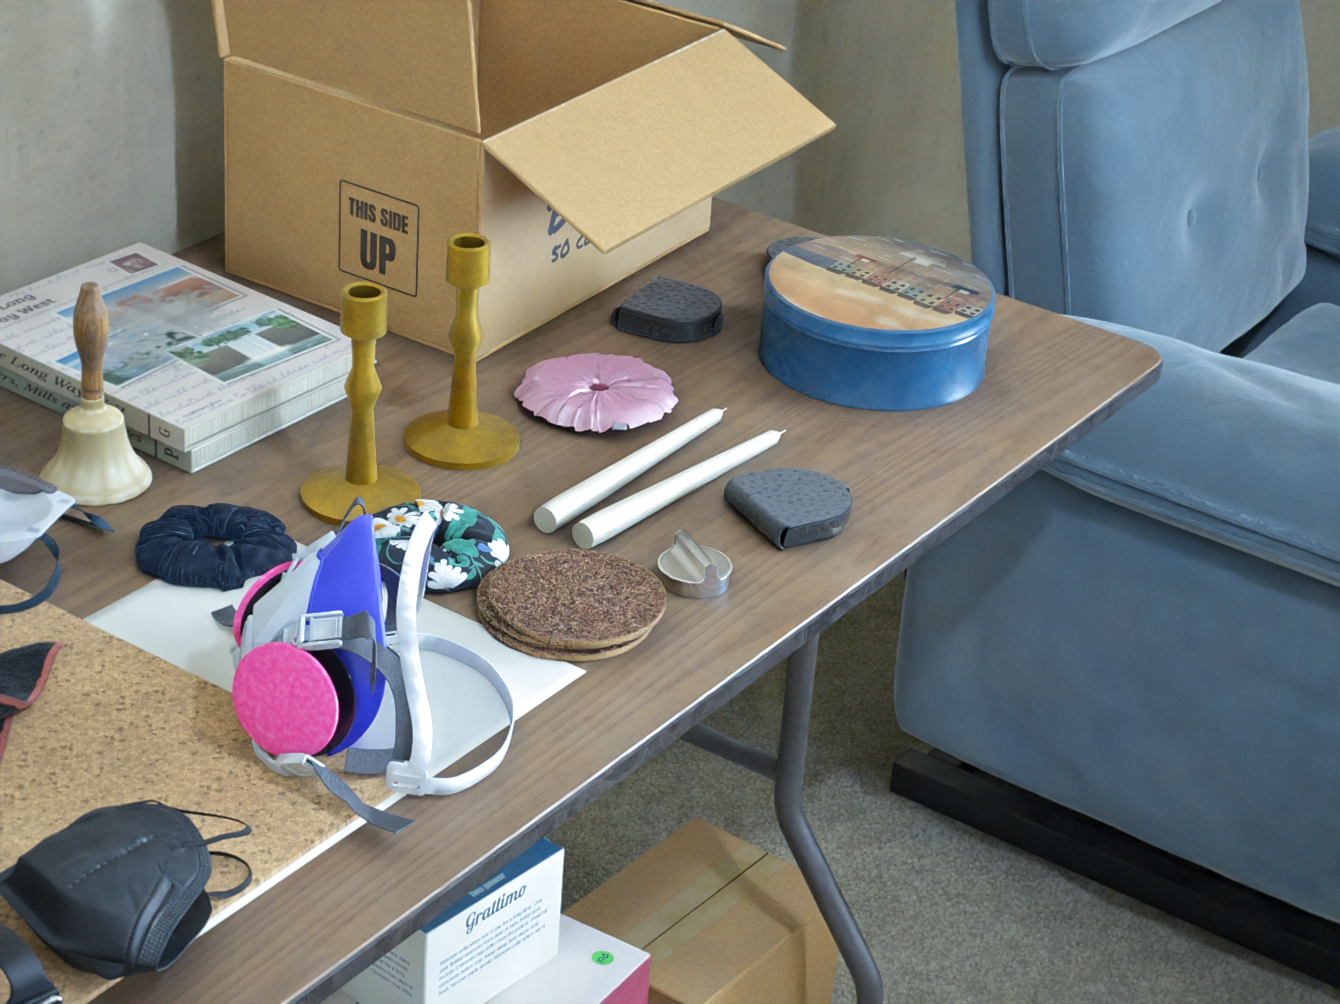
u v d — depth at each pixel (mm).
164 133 2429
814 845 2551
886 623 3426
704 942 2611
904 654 2906
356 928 1651
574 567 1997
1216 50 2889
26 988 1471
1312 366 3031
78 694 1837
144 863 1599
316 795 1757
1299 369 3019
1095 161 2758
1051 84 2756
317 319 2269
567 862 2957
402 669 1754
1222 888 2927
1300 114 3064
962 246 3843
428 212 2274
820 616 2002
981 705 2864
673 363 2334
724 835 2761
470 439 2162
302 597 1766
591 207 2219
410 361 2304
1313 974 2865
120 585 1967
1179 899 2930
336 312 2375
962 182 3776
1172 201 2831
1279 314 3281
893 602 3467
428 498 2106
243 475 2117
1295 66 3049
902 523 2123
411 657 1754
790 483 2122
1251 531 2573
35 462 2113
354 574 1759
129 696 1839
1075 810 3105
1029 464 2230
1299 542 2547
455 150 2234
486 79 2652
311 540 2040
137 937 1561
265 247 2391
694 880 2694
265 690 1754
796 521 2071
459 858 1717
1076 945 2889
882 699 3276
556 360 2284
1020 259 2838
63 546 2008
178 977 1600
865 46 3424
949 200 3761
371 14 2212
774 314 2307
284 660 1744
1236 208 2942
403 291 2323
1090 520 2706
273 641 1771
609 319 2400
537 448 2188
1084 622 2748
